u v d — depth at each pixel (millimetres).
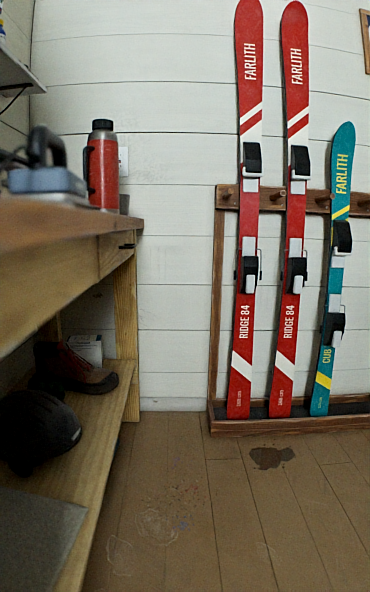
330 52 1060
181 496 950
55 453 629
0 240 187
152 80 1101
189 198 1211
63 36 1052
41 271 330
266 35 1051
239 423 1228
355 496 901
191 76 1097
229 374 1266
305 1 1005
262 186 1128
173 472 1056
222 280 1290
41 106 1121
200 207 1220
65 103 1120
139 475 1040
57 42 1057
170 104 1124
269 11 1024
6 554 444
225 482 1008
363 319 1332
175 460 1117
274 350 1367
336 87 1097
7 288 258
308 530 797
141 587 650
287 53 1018
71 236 329
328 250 1259
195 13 1032
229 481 1011
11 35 900
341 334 1155
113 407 930
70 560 454
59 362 996
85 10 1025
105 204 846
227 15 1033
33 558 444
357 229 1236
